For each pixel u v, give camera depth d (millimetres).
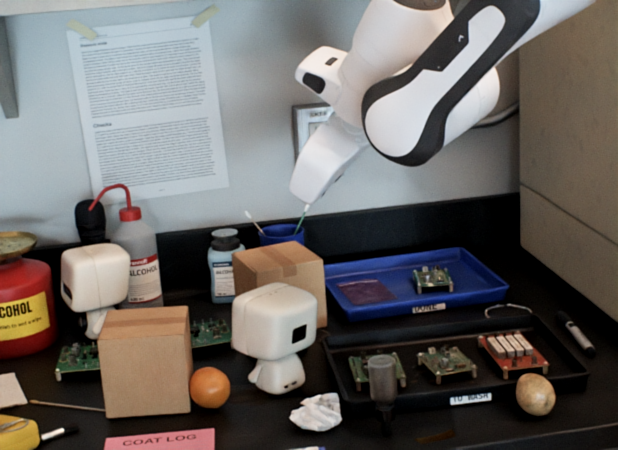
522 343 1404
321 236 1798
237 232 1677
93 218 1625
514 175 1855
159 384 1319
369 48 1216
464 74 1078
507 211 1847
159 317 1363
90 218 1624
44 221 1726
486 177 1846
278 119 1749
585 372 1318
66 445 1275
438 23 1183
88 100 1680
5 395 1412
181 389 1323
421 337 1491
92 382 1439
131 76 1681
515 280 1705
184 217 1767
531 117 1679
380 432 1258
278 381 1351
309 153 1284
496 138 1829
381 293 1679
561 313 1530
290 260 1544
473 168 1837
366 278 1747
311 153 1284
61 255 1725
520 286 1678
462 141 1819
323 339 1465
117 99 1687
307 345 1352
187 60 1690
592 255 1516
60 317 1675
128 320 1357
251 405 1345
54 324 1575
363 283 1726
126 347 1304
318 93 1298
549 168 1632
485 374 1381
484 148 1830
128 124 1702
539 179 1676
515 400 1313
